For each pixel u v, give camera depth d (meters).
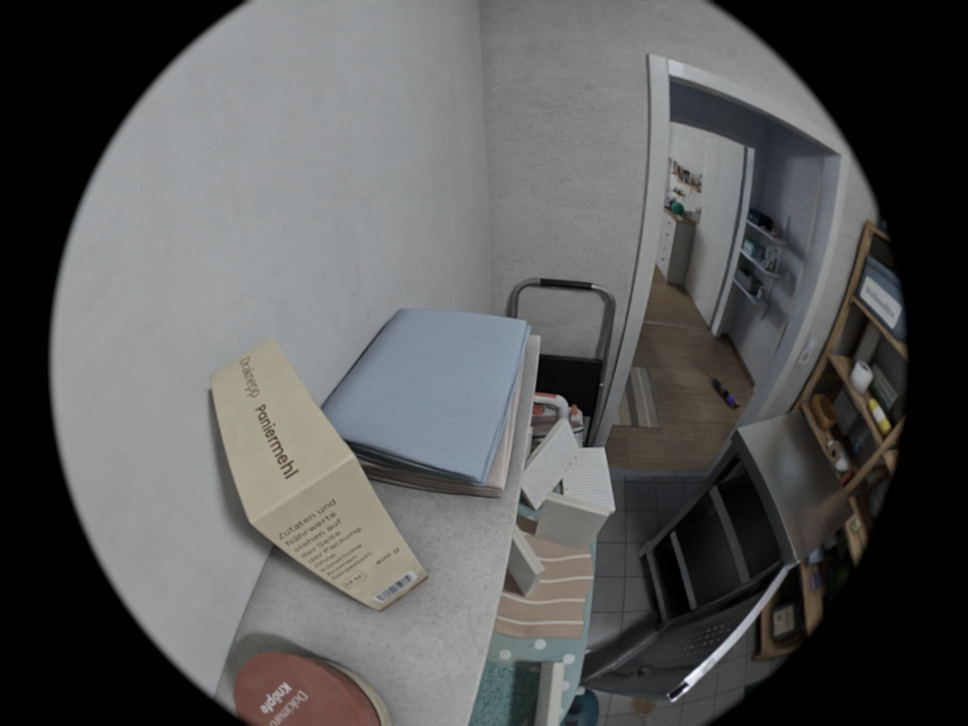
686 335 2.921
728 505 0.904
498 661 0.519
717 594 0.910
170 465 0.134
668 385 2.404
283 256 0.235
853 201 0.512
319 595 0.197
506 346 0.347
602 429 1.541
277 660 0.113
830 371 0.998
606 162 0.853
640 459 1.912
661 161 0.785
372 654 0.162
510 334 0.363
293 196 0.229
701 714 0.557
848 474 0.644
